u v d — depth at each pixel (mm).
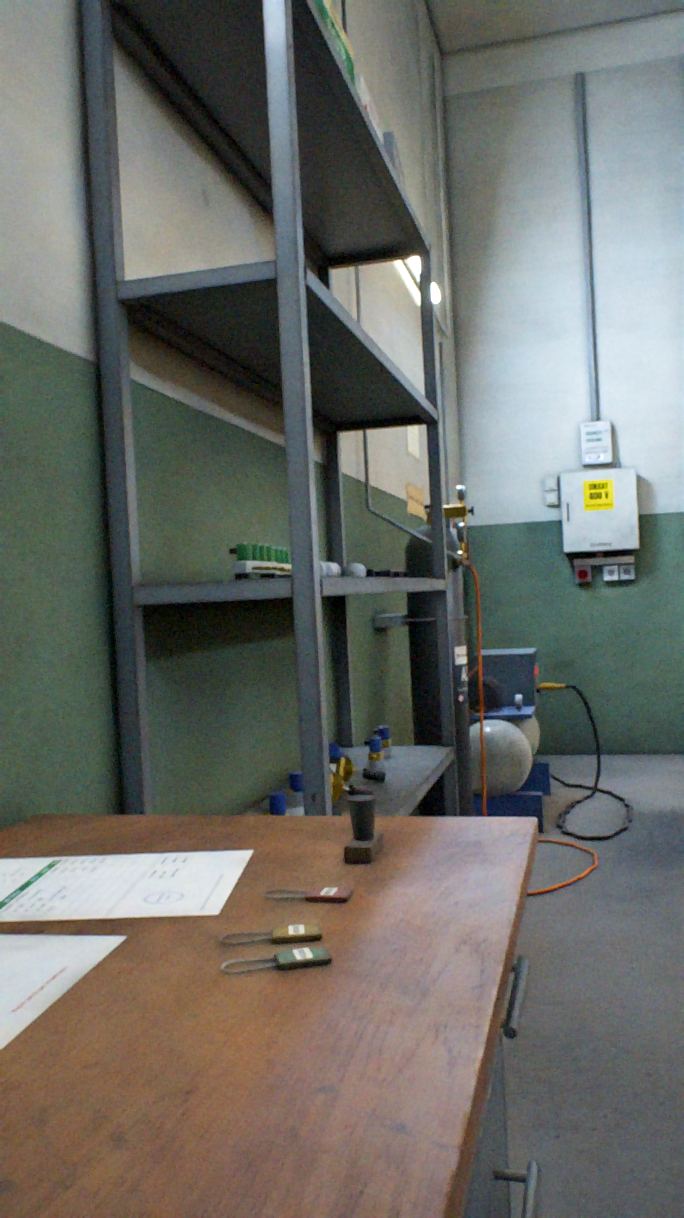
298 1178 456
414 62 4928
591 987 2485
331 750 2239
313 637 1467
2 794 1256
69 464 1457
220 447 2063
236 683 2092
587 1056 2124
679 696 5721
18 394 1334
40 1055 596
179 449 1854
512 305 5897
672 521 5706
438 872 940
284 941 768
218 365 1988
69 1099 540
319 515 2798
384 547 3663
